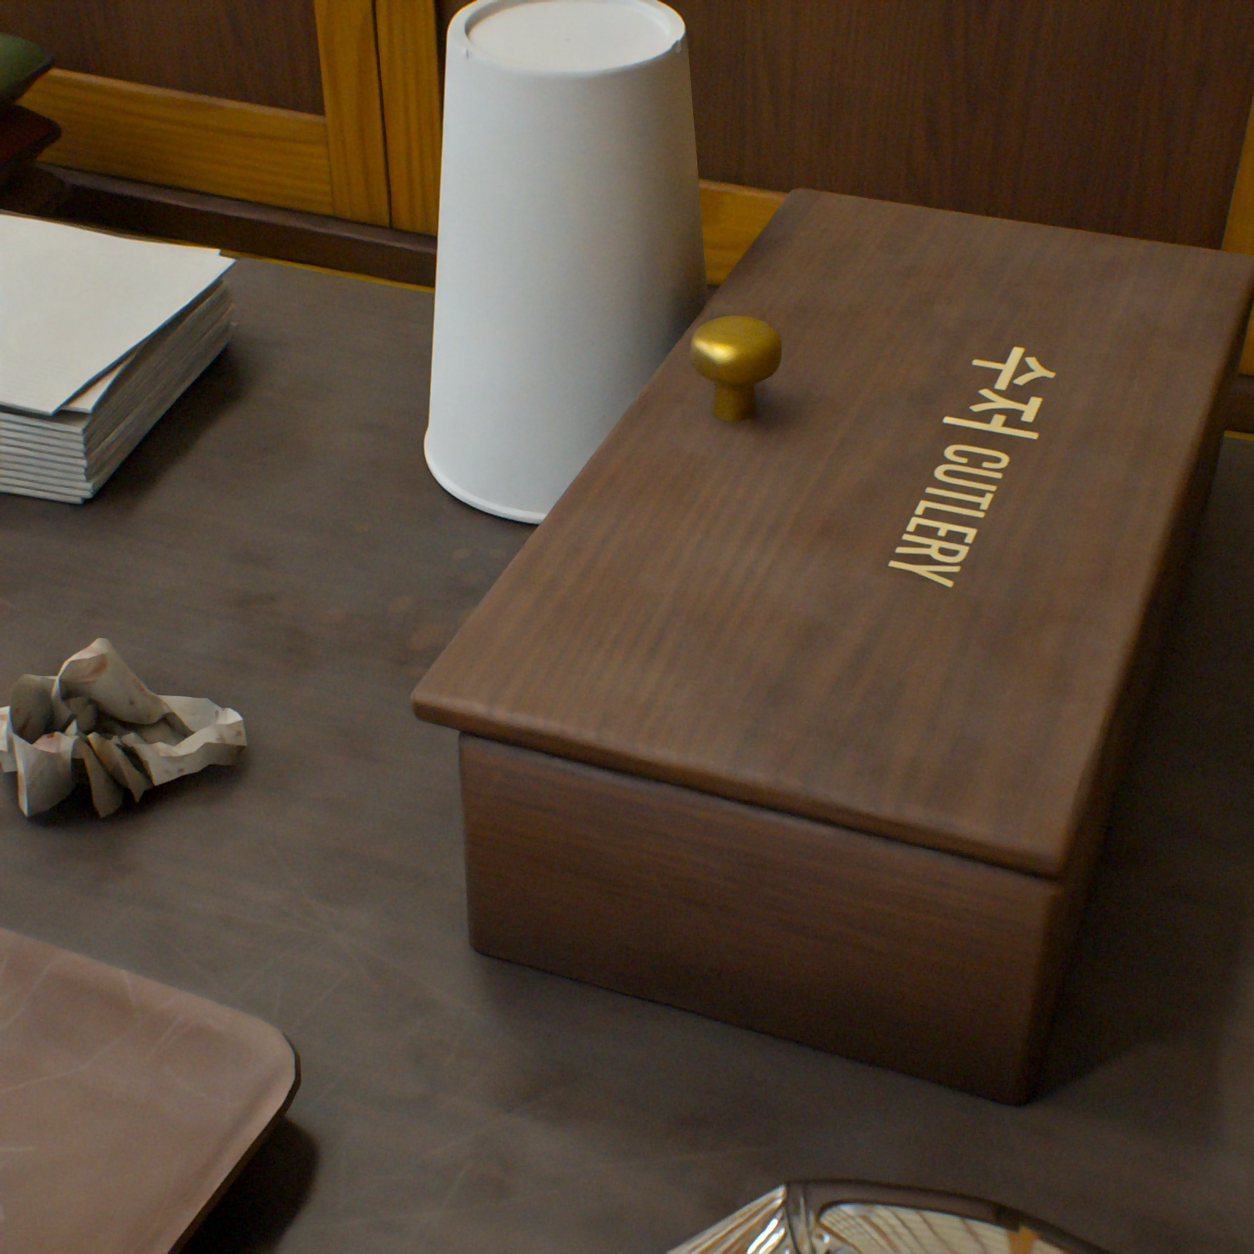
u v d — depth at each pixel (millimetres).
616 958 444
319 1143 418
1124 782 508
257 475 619
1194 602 569
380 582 575
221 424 643
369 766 512
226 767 511
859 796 397
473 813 434
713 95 1298
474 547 589
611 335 568
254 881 479
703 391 521
